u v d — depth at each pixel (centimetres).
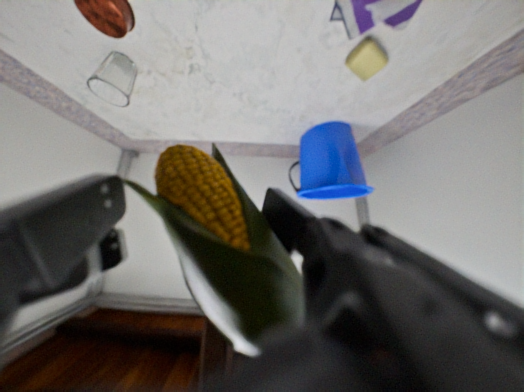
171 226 5.2
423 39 21.3
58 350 125.3
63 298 43.3
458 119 34.6
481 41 20.2
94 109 40.0
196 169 6.1
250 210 6.4
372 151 64.5
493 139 28.3
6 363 107.8
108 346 140.0
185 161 6.1
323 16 20.1
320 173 42.0
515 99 25.0
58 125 41.5
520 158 24.7
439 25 19.1
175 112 42.7
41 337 130.1
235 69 29.4
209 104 39.6
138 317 192.2
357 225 68.6
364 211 66.5
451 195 36.4
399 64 26.0
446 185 37.6
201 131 52.9
